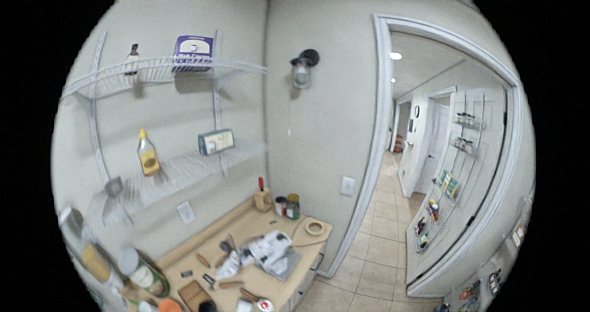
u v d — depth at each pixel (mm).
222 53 474
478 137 384
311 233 700
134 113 248
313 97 655
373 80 478
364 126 578
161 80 289
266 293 399
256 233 713
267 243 429
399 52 987
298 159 835
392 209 2060
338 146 680
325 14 424
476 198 360
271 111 816
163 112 354
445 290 381
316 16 449
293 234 719
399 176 3127
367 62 456
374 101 512
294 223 799
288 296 392
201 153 457
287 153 862
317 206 882
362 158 633
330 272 1066
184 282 346
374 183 629
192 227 549
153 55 220
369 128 568
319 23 465
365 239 1570
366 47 425
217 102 546
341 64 520
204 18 299
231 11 376
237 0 352
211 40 309
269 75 731
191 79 408
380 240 1508
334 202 803
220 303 314
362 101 541
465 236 366
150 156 273
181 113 424
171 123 397
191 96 438
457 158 702
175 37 254
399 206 2106
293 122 766
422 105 1864
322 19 446
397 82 2291
